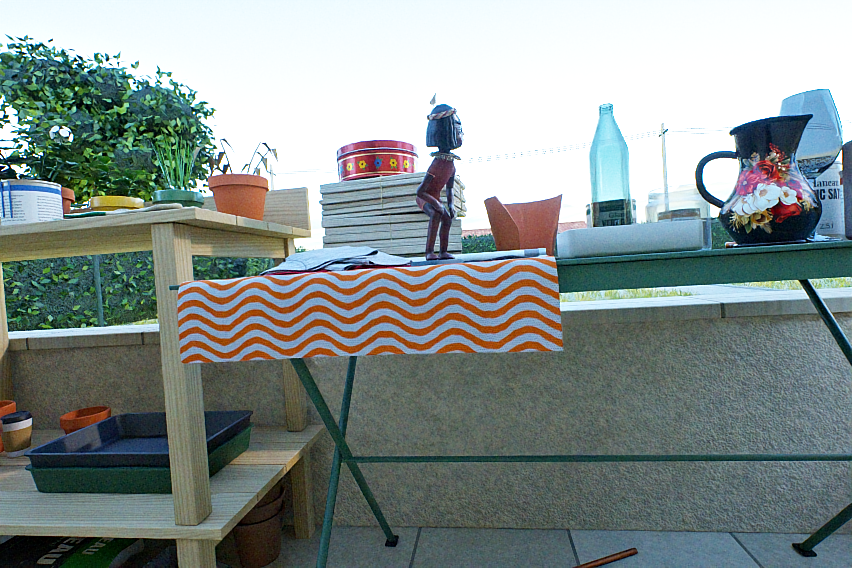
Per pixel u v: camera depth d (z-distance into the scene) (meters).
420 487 1.224
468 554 1.100
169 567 1.121
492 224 0.999
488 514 1.200
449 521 1.216
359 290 0.487
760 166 0.523
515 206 1.094
